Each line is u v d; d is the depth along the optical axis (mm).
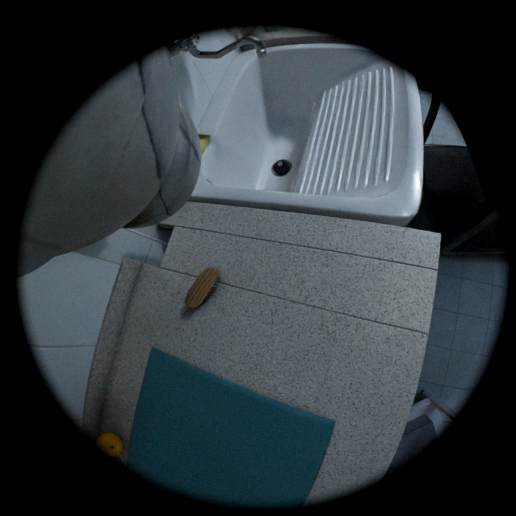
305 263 405
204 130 603
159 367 439
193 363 424
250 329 406
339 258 389
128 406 445
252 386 380
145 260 550
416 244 354
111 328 471
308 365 362
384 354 332
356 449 307
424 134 971
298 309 389
